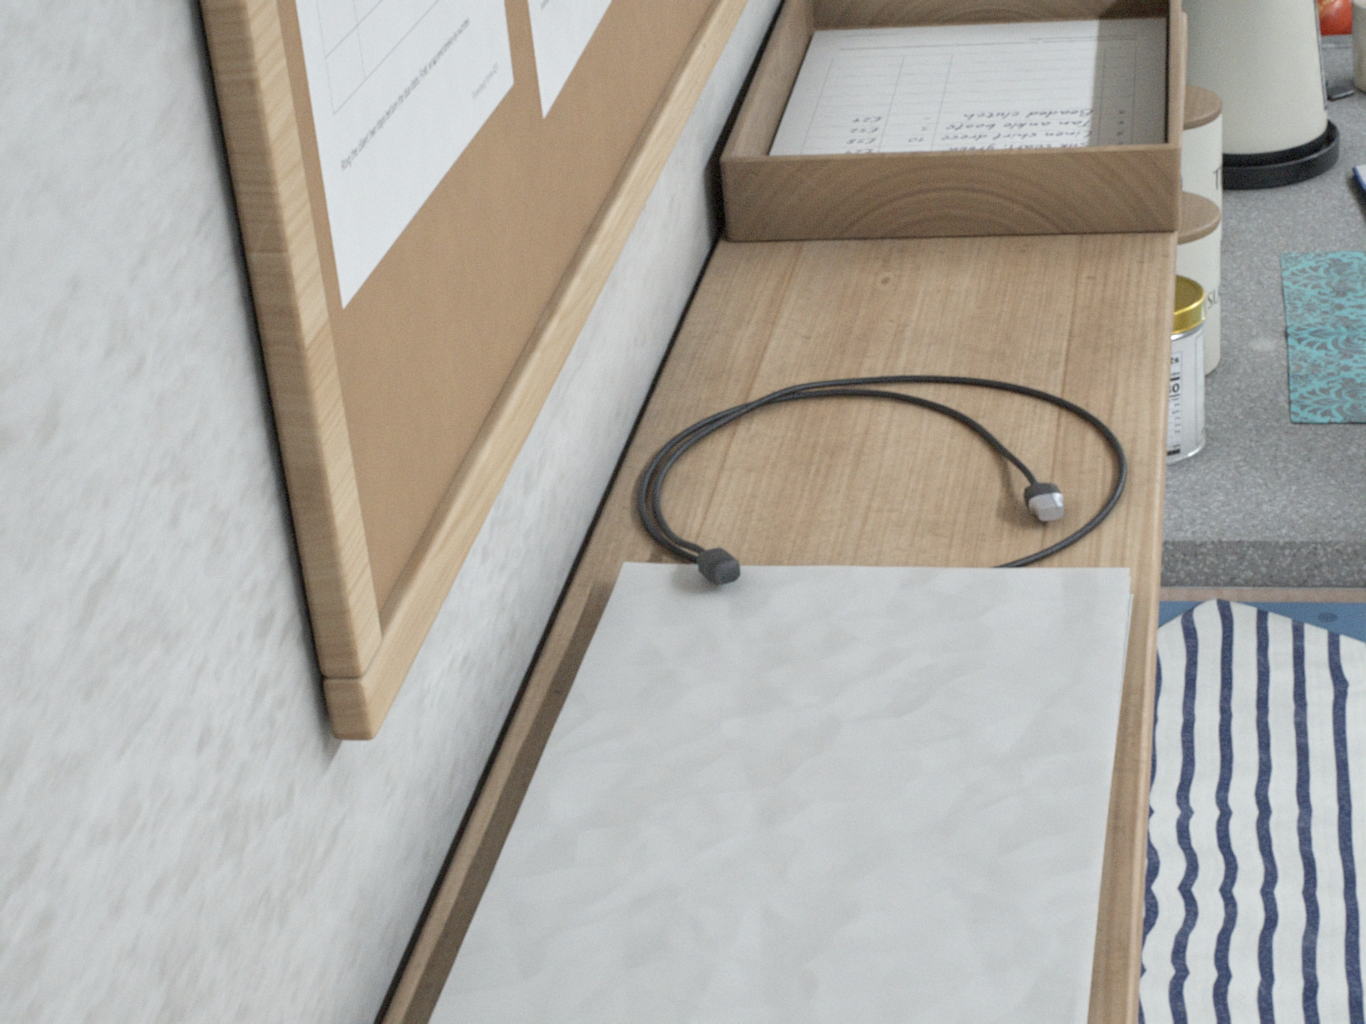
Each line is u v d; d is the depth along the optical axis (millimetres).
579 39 1063
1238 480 2062
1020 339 1247
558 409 1081
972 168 1342
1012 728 938
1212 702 1792
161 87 680
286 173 720
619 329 1187
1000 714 947
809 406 1204
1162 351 1222
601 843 900
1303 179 2579
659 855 890
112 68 650
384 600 824
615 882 878
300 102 749
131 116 662
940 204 1354
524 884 883
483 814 940
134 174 664
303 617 785
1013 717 944
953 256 1340
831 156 1352
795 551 1087
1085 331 1248
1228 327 2307
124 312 658
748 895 866
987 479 1127
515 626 1017
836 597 1030
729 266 1355
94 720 641
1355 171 2564
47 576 616
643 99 1183
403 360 842
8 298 596
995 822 889
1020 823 888
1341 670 1813
